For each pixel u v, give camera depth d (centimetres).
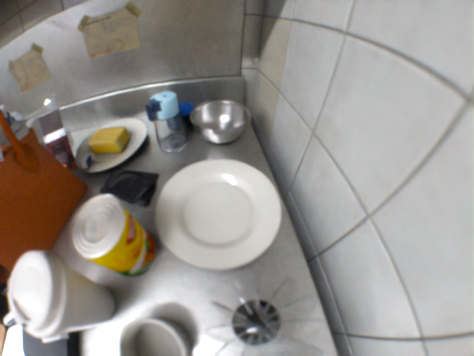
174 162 35.1
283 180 40.2
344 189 20.7
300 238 34.4
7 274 12.5
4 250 10.3
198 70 42.2
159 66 38.4
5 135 11.1
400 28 8.7
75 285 10.8
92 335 13.2
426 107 9.0
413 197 11.4
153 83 41.8
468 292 5.1
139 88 39.6
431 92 8.3
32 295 6.7
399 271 12.4
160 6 27.3
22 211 14.4
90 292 12.8
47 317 6.3
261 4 32.1
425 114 9.3
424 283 9.3
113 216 15.9
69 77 30.7
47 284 7.9
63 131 27.5
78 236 13.7
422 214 10.5
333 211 23.3
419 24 7.0
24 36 15.9
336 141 21.1
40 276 8.1
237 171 32.4
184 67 40.6
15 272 7.1
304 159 29.8
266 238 24.3
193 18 31.6
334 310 22.6
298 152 31.5
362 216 17.8
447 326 5.7
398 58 10.1
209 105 41.1
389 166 13.8
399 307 11.3
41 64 23.9
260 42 39.8
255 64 44.8
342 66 17.0
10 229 11.9
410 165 11.5
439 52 6.5
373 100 14.2
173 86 42.0
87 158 29.5
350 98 17.2
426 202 10.1
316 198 27.5
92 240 13.9
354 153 18.3
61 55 25.6
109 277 19.4
